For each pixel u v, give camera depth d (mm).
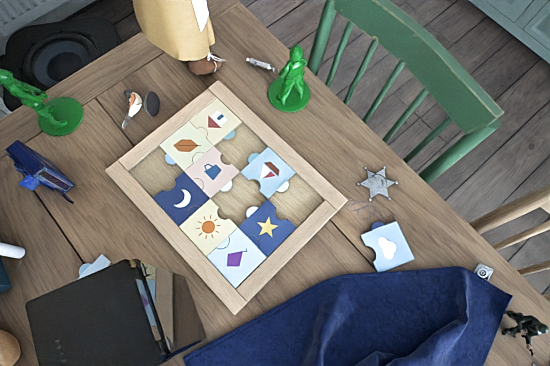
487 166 1472
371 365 519
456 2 1741
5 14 1392
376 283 586
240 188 633
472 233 620
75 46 1382
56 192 631
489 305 579
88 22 1407
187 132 659
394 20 613
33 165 547
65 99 686
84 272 583
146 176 637
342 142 671
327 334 541
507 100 1573
